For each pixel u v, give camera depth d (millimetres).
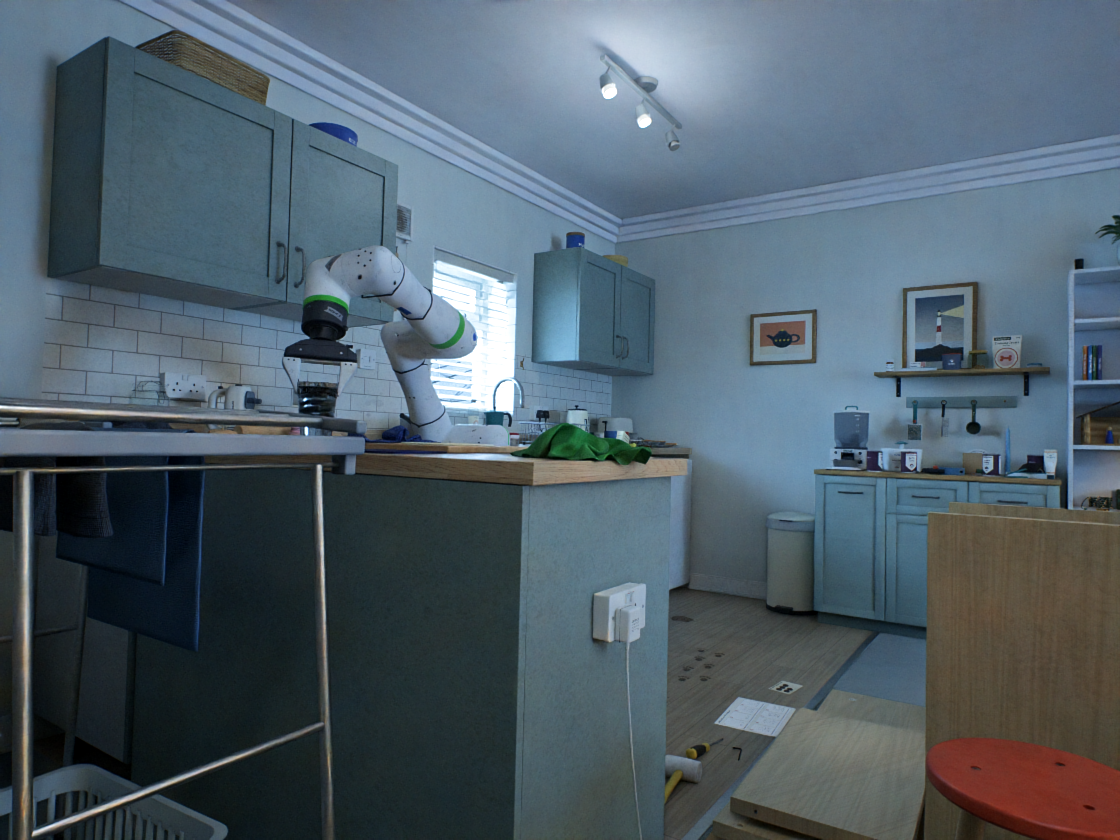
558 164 4001
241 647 1556
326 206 2638
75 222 2082
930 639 1438
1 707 2087
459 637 1212
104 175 2005
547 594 1208
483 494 1195
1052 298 3641
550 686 1217
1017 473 3374
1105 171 3540
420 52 2868
